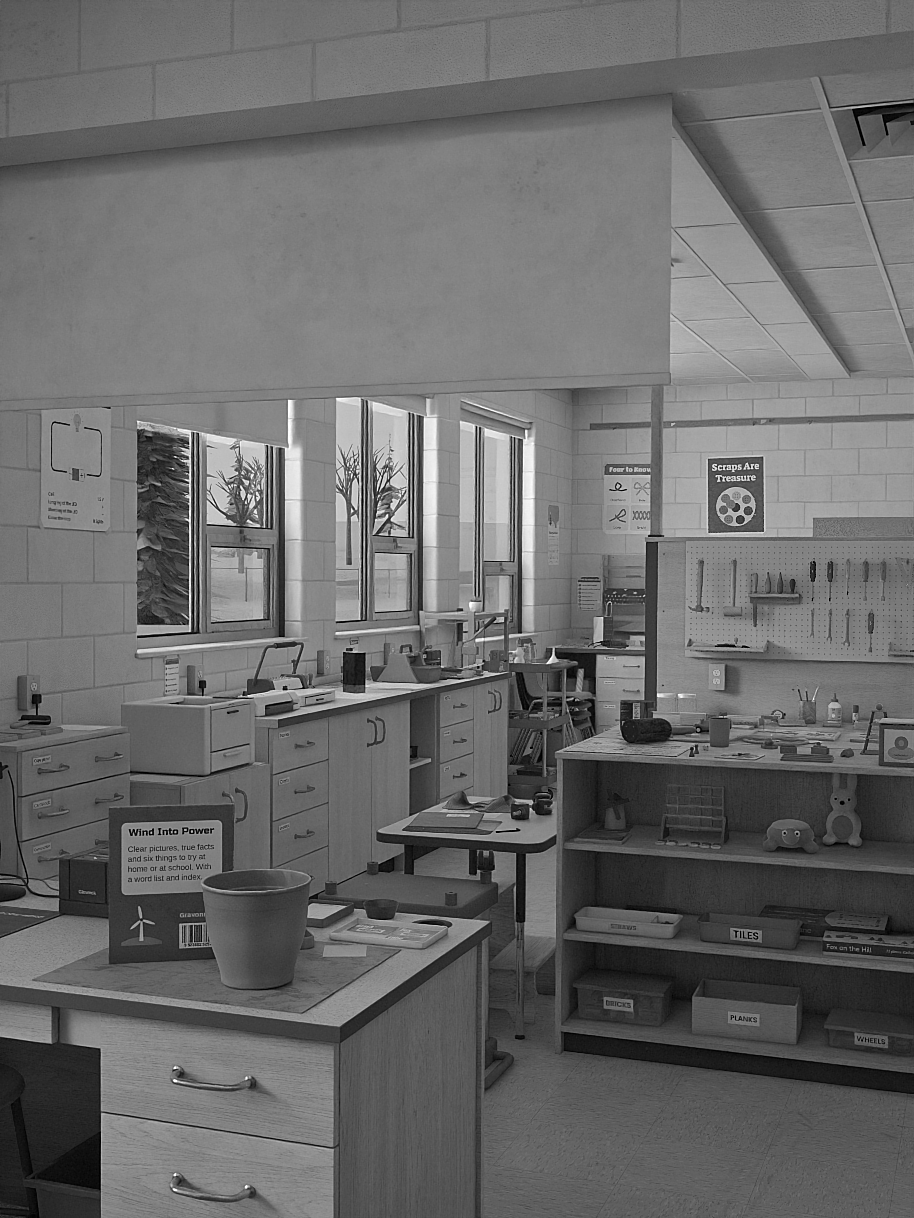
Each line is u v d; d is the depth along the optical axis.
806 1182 3.381
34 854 4.377
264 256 3.397
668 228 3.067
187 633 6.352
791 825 4.129
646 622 6.811
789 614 6.552
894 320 8.343
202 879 2.501
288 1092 2.208
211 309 3.448
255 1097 2.228
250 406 6.720
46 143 3.441
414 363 3.272
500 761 8.140
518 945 4.400
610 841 4.245
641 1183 3.370
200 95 3.214
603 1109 3.833
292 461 7.098
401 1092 2.429
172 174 3.478
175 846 2.490
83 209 3.566
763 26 2.789
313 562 7.201
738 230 5.977
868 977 4.339
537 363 3.173
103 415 5.478
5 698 4.960
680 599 6.753
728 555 6.641
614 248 3.108
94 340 3.562
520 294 3.183
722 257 6.489
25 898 2.975
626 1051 4.232
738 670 6.667
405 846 4.520
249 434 6.714
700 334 8.870
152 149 3.485
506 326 3.195
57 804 4.484
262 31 3.159
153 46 3.253
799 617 6.537
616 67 2.901
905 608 6.378
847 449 10.888
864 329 8.655
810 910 4.360
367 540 8.171
